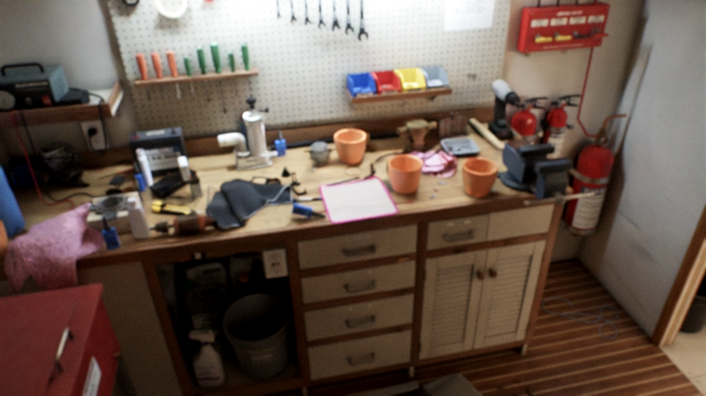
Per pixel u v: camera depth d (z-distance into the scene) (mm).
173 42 1837
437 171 1906
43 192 1865
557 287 2697
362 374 2132
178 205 1771
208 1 1758
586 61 2257
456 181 1869
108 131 1970
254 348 1966
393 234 1781
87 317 1330
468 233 1851
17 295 1461
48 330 1290
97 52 1823
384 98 1977
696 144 2001
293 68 1978
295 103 2053
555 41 2109
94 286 1431
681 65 2022
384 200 1765
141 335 1784
